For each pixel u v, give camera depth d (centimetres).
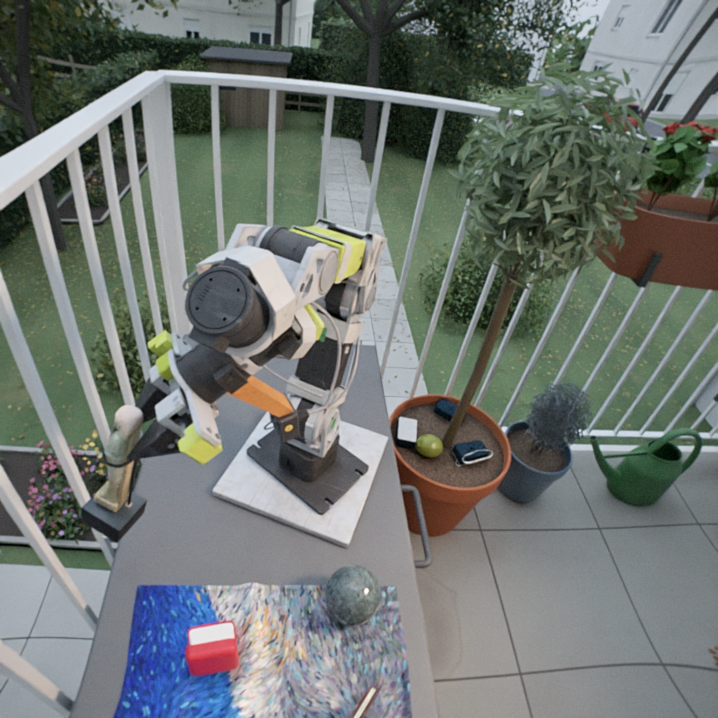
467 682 106.5
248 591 64.0
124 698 52.8
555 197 71.6
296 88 84.1
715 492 159.2
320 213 102.1
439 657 110.3
